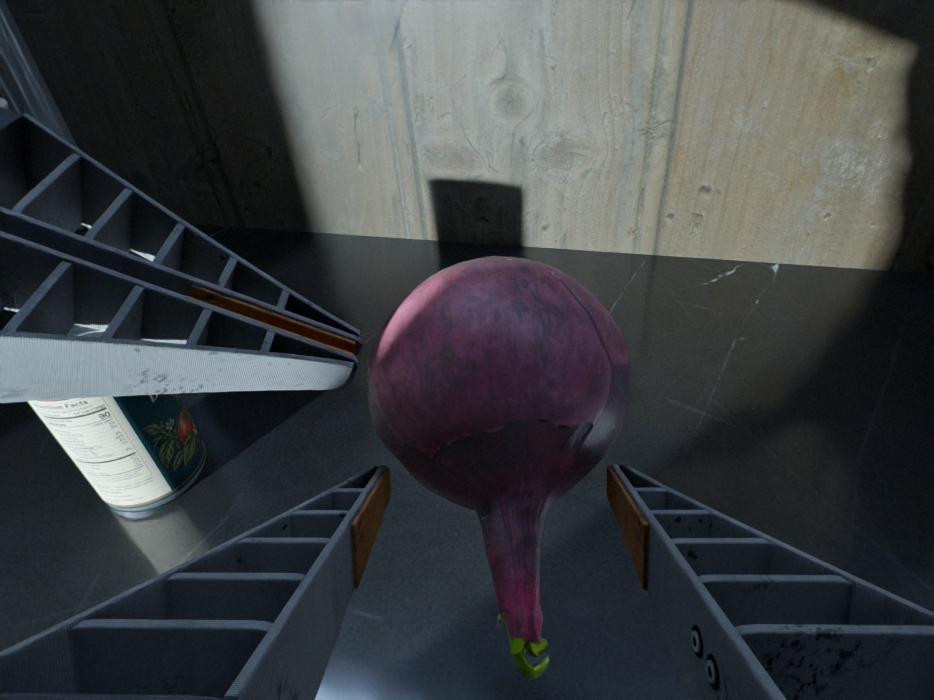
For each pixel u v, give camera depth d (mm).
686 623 99
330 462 381
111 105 586
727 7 409
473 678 275
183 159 605
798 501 334
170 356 130
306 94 527
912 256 483
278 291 158
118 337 128
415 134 525
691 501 134
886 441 361
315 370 147
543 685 271
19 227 134
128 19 525
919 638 82
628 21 429
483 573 315
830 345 430
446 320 142
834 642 82
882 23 393
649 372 423
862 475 344
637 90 456
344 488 147
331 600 111
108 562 337
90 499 373
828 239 491
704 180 487
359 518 130
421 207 570
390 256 573
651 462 362
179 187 630
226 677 87
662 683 268
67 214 157
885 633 82
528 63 464
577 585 306
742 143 461
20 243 128
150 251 165
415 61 485
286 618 88
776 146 457
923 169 441
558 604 299
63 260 131
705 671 90
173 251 152
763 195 482
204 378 138
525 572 138
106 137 612
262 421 414
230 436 405
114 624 87
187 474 368
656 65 442
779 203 483
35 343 116
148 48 537
